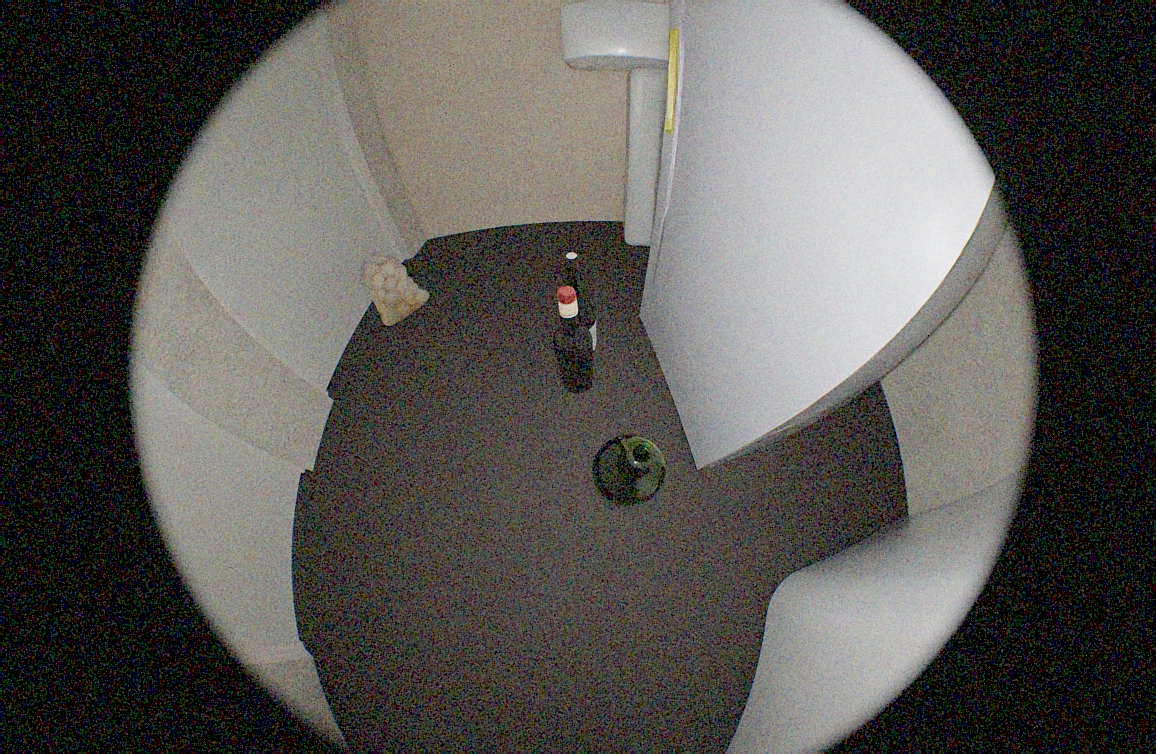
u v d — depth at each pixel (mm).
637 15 154
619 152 770
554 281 849
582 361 510
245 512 212
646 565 422
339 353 726
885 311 99
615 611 371
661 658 296
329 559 371
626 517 479
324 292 616
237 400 251
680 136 272
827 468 470
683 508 478
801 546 383
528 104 594
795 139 113
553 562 434
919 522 180
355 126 411
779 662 179
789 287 200
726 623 322
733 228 256
